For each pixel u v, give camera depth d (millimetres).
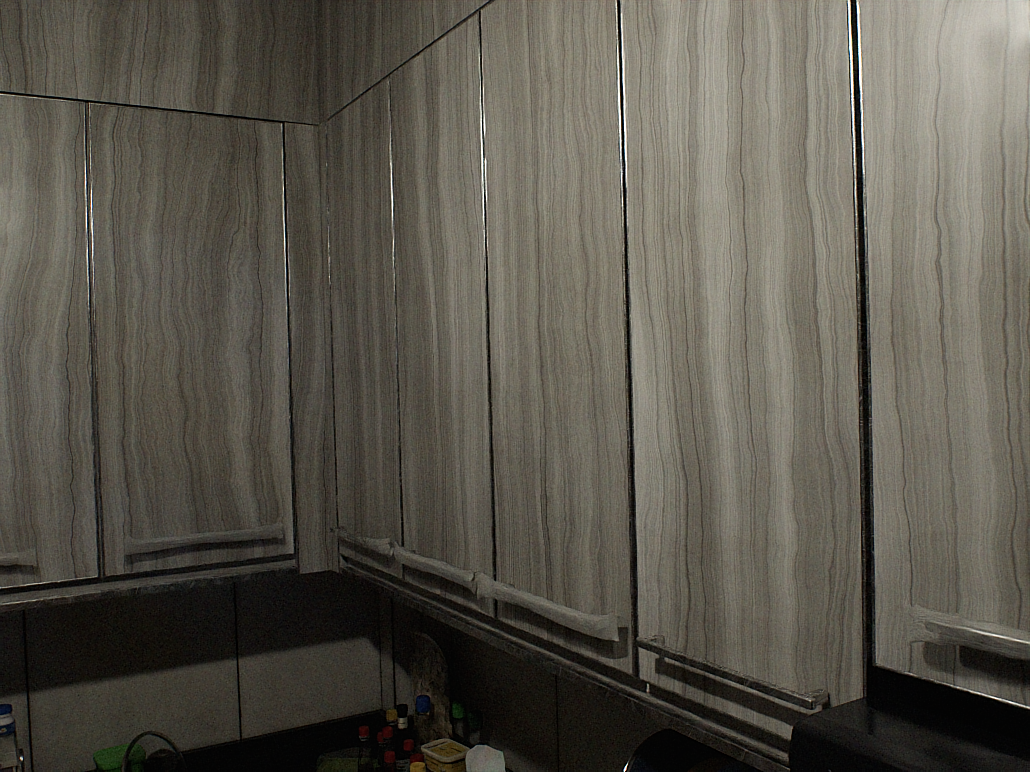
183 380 2019
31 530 1863
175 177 2010
